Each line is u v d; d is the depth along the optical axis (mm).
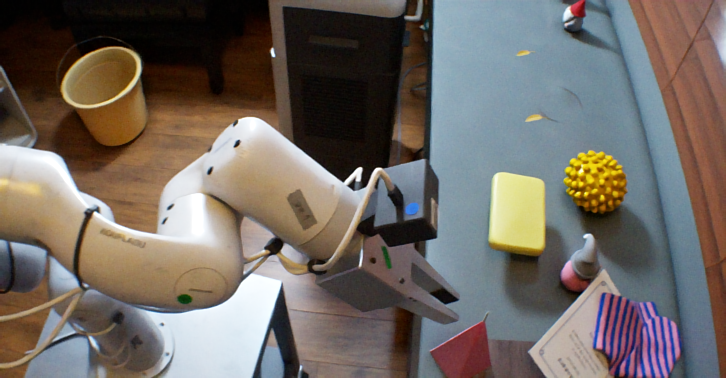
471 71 1110
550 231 913
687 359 779
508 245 830
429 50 1265
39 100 2028
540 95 1084
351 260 521
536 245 830
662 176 957
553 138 1024
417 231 480
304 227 490
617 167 899
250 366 904
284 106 1457
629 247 900
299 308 1613
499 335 811
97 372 875
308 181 482
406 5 1267
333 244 508
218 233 449
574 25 1178
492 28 1190
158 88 2068
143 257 412
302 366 1428
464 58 1130
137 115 1851
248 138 451
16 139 1842
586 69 1137
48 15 2191
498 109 1057
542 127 1038
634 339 793
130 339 777
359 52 1268
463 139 1012
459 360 735
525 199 875
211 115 1999
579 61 1150
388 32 1208
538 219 856
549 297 847
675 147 912
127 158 1881
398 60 1301
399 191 483
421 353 795
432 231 480
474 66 1119
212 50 1861
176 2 1684
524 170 980
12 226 411
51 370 867
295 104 1445
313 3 1169
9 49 2205
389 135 1506
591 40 1194
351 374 1511
